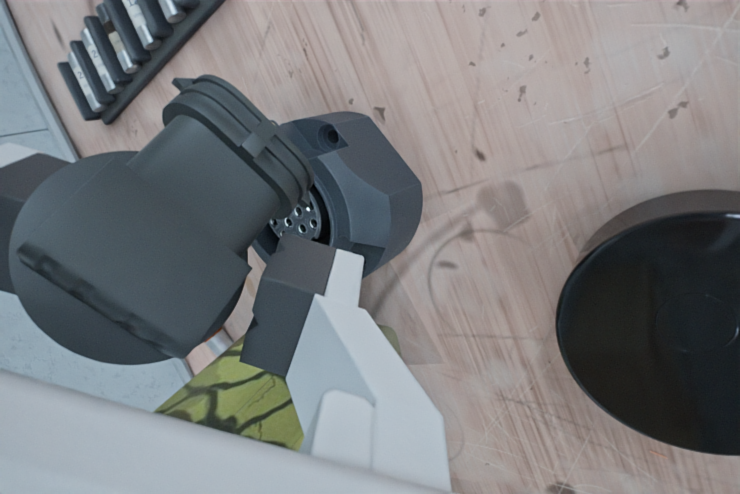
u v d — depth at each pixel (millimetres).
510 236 170
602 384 141
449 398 220
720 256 110
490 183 166
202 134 58
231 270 58
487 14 144
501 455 215
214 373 181
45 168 64
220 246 57
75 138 330
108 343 58
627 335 130
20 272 53
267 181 63
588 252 130
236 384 171
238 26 203
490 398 206
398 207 169
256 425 149
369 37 170
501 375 197
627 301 127
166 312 52
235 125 60
